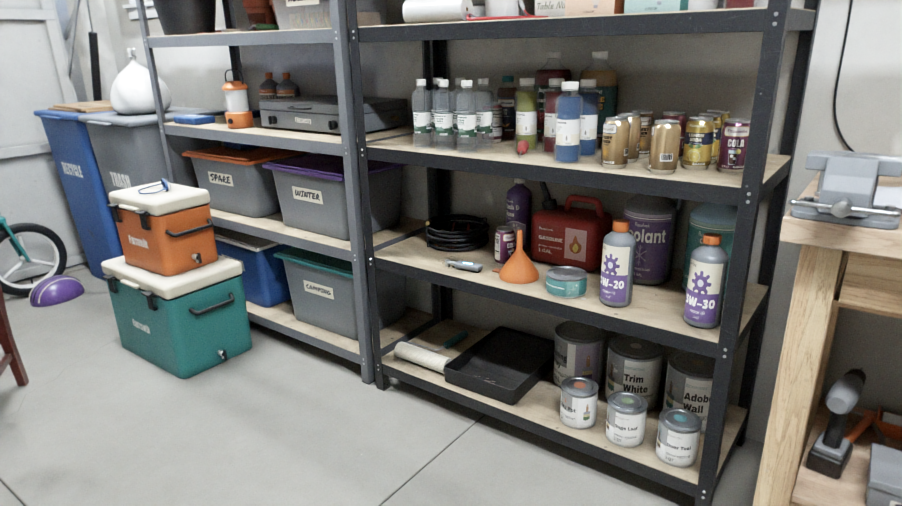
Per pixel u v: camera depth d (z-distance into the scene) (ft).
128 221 7.768
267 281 8.748
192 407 7.197
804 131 5.274
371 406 7.125
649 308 5.334
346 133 6.501
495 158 5.524
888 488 4.227
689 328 4.952
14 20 10.489
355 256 7.003
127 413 7.113
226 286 8.011
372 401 7.223
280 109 7.593
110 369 8.100
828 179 3.471
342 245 7.209
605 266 5.292
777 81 4.012
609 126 4.857
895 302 3.717
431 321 8.426
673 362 5.919
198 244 7.877
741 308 4.579
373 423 6.806
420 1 5.620
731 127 4.578
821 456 4.642
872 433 5.137
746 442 6.328
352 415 6.962
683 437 5.288
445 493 5.725
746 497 5.579
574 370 6.492
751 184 4.235
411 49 7.551
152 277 7.643
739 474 5.872
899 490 4.190
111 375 7.951
